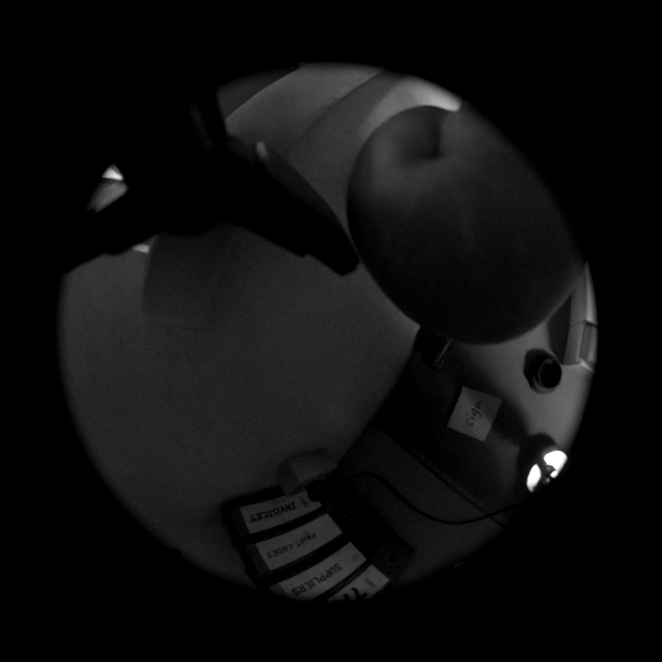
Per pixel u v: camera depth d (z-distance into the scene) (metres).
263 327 0.117
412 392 0.279
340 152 0.083
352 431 0.309
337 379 0.194
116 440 0.052
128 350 0.059
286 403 0.163
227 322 0.100
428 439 0.227
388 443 0.284
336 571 0.081
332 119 0.061
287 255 0.105
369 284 0.161
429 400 0.249
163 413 0.086
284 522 0.172
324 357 0.166
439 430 0.217
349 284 0.146
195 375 0.098
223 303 0.094
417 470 0.217
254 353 0.121
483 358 0.190
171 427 0.094
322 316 0.144
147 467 0.078
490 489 0.099
